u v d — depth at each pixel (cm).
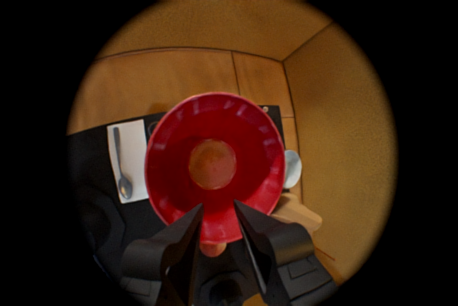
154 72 51.0
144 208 27.6
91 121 40.1
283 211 25.6
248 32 50.4
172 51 53.2
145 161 15.4
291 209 25.7
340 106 52.9
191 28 42.5
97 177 22.5
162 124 16.5
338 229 62.8
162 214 16.8
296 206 26.5
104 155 23.3
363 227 46.9
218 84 64.4
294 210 25.0
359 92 41.5
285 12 37.2
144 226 27.4
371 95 36.6
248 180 33.5
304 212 23.3
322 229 75.6
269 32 50.8
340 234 61.2
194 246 7.3
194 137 29.8
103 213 21.8
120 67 43.6
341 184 60.2
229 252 37.6
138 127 26.3
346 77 45.0
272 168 28.4
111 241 22.7
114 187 24.4
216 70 63.6
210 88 63.1
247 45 61.1
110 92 43.3
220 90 65.1
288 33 51.1
